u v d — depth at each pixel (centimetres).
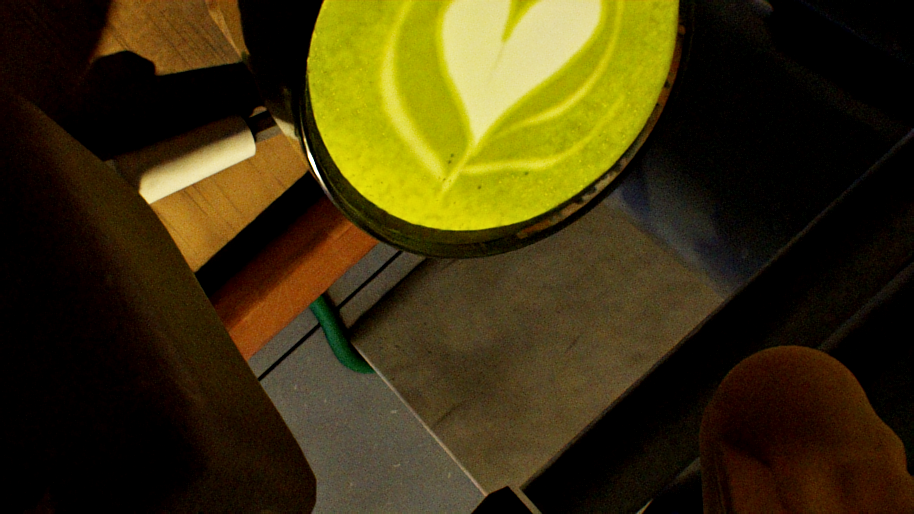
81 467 10.1
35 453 10.2
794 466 24.0
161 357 10.3
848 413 24.5
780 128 88.8
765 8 96.5
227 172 50.0
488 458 153.4
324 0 38.6
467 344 162.1
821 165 86.0
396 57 40.2
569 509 63.1
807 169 86.3
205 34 48.2
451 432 157.1
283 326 50.8
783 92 90.3
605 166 43.5
